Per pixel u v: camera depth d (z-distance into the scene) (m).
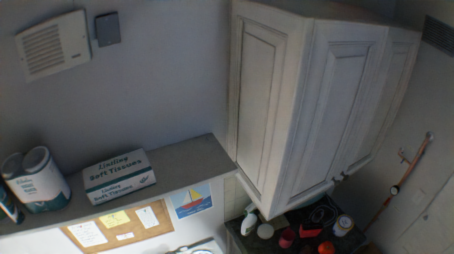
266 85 0.644
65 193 0.600
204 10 0.667
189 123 0.887
